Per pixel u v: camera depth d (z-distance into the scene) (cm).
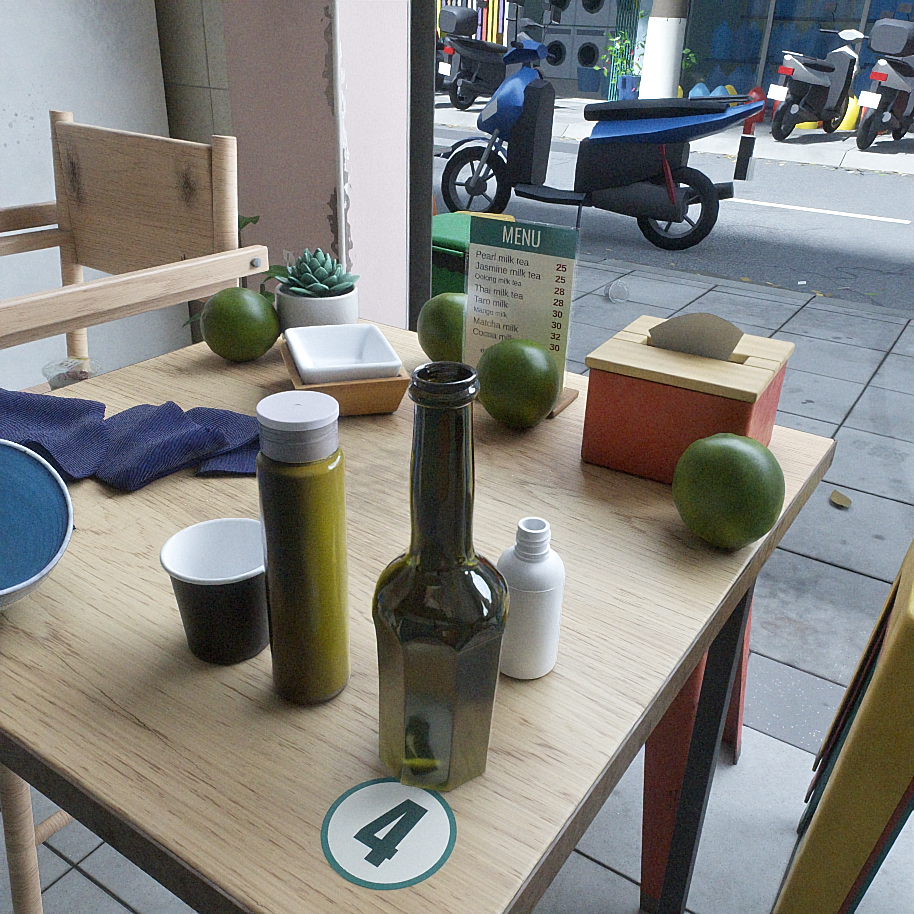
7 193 140.6
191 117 164.3
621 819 127.7
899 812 84.3
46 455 61.2
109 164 111.6
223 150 99.8
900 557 194.6
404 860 36.2
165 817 37.8
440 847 36.8
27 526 52.0
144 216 111.1
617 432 66.9
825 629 170.3
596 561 56.9
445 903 34.6
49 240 119.2
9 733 41.9
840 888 89.2
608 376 65.6
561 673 47.0
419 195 176.6
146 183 108.6
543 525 44.4
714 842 124.8
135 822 37.6
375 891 35.0
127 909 112.5
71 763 40.3
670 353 66.9
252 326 83.1
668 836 109.4
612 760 41.7
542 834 37.7
